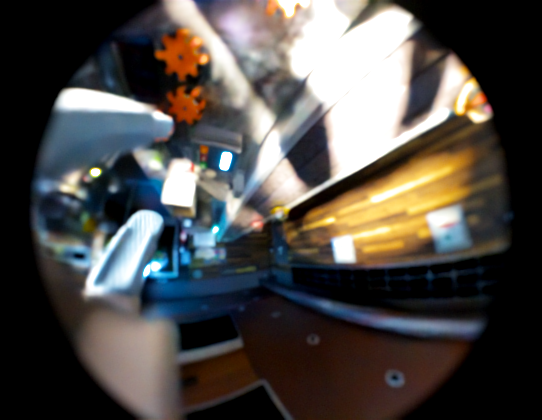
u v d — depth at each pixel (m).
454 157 0.546
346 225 2.205
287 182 0.531
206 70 0.168
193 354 0.778
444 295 0.558
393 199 1.416
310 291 2.873
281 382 0.622
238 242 4.513
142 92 0.146
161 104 0.205
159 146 0.343
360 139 0.285
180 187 0.589
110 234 1.558
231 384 0.578
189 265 3.292
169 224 3.338
